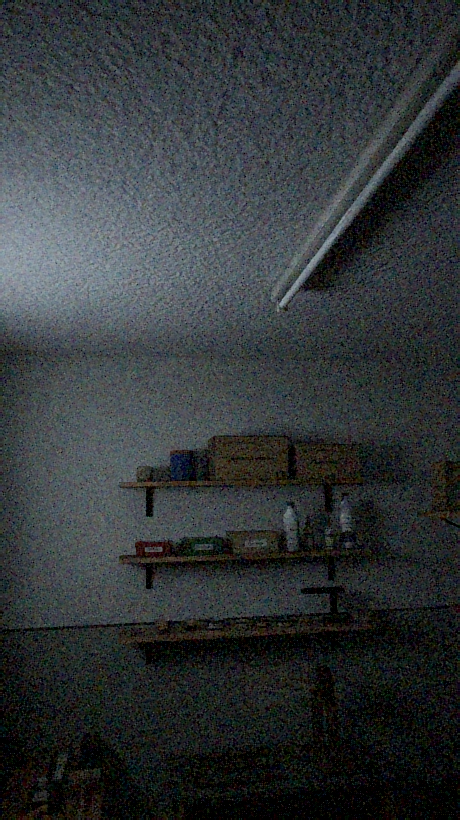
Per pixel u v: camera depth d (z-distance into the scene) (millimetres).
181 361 2870
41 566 2616
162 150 1189
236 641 2699
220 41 911
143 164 1237
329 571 2806
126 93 1022
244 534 2589
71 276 1828
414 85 972
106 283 1891
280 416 2906
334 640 2758
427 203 1424
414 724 2769
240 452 2643
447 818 2606
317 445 2709
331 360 2981
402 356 2929
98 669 2584
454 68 883
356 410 2976
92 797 2081
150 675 2615
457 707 2815
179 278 1864
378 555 2873
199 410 2845
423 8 856
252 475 2637
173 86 1007
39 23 868
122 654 2610
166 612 2671
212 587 2721
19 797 2089
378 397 3007
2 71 962
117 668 2598
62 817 1948
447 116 1101
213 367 2891
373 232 1573
